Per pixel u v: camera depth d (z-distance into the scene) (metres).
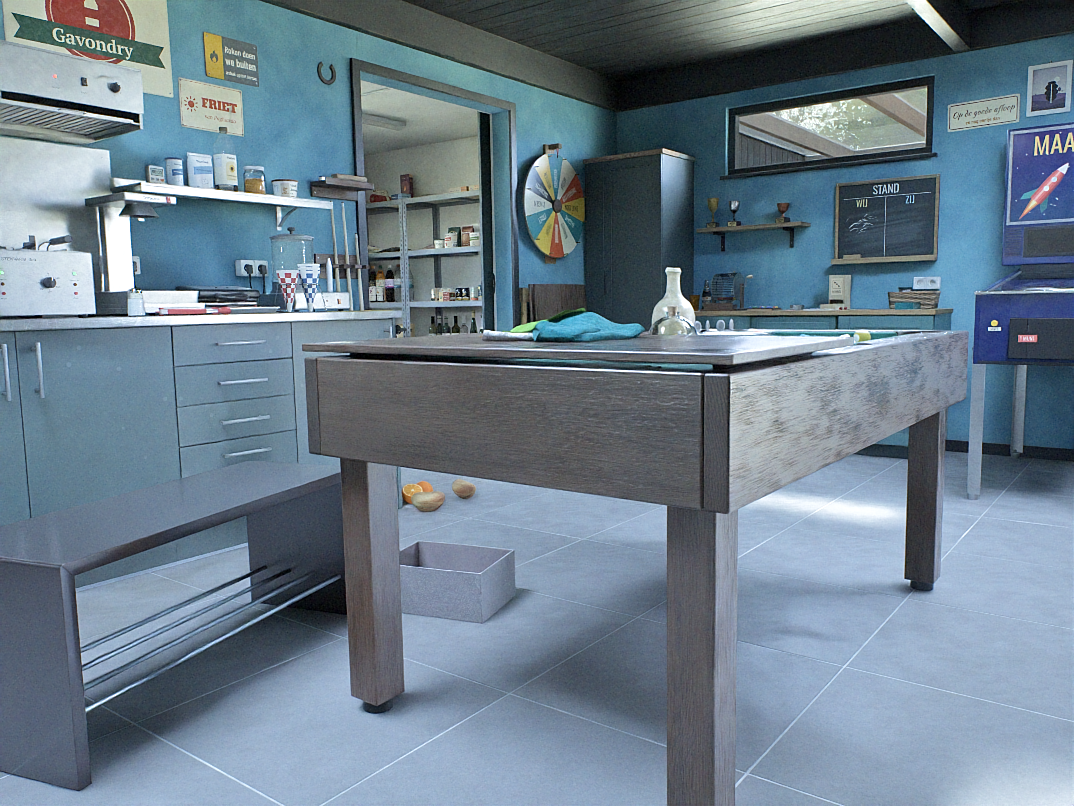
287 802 1.598
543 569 2.966
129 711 1.971
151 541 1.795
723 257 5.823
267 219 3.913
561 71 5.563
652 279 5.649
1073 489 4.036
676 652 1.420
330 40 4.139
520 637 2.367
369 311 3.623
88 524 1.890
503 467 1.542
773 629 2.392
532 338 1.783
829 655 2.212
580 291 5.801
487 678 2.111
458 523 3.609
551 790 1.623
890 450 4.909
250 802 1.600
